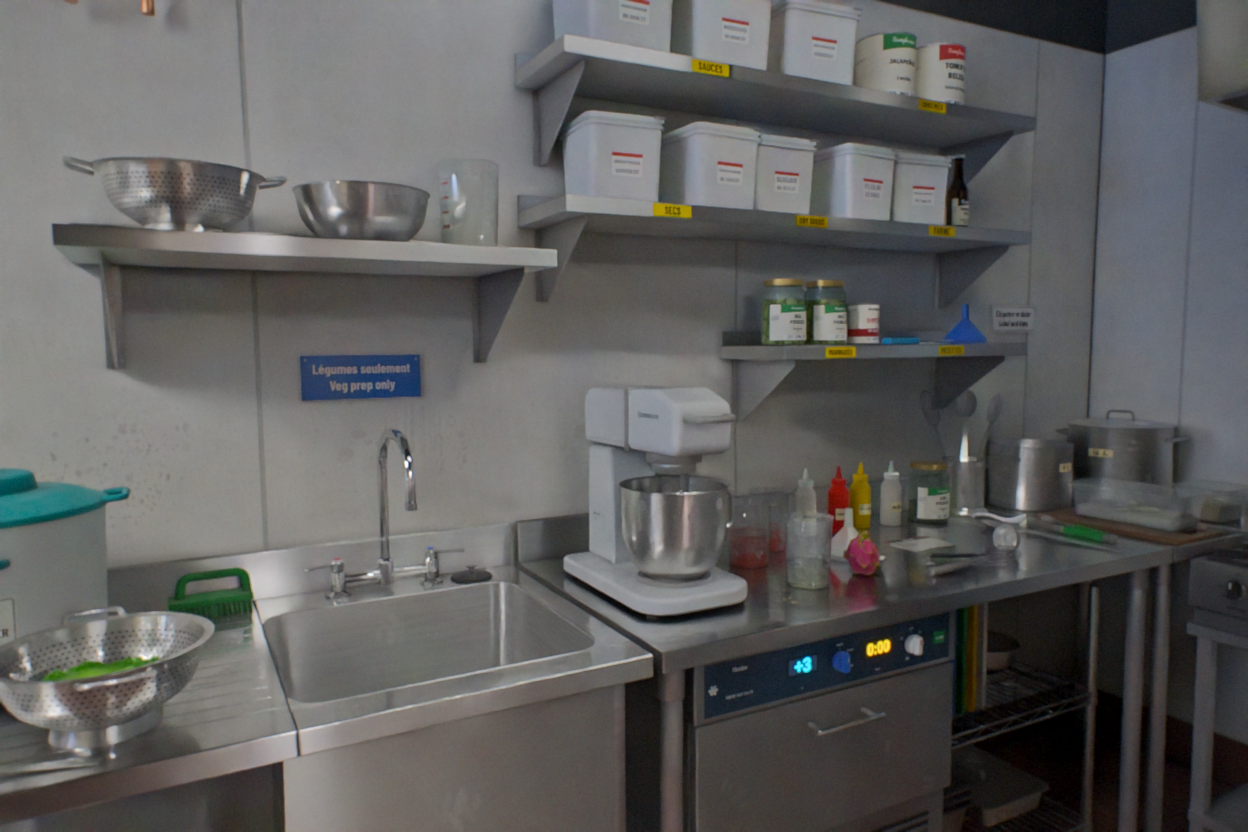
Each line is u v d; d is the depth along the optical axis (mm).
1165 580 2219
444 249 1598
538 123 2000
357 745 1213
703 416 1617
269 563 1773
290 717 1208
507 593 1878
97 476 1638
